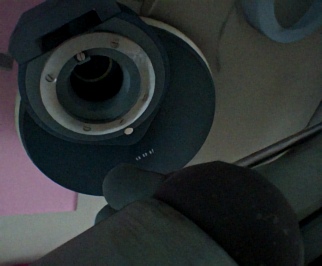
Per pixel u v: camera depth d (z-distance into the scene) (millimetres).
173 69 238
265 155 53
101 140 248
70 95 221
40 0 222
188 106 261
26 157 289
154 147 275
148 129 262
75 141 241
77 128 228
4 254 349
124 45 204
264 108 341
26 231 340
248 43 291
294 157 53
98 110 233
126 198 86
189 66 241
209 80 253
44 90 205
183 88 250
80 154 256
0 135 269
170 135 273
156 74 228
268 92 330
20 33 189
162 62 224
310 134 59
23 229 337
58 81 211
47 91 206
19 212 322
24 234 341
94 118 235
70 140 239
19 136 247
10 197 308
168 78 235
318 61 327
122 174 88
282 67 318
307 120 372
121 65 223
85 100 233
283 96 340
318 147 54
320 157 52
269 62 309
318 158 52
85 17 197
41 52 198
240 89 318
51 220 341
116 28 202
